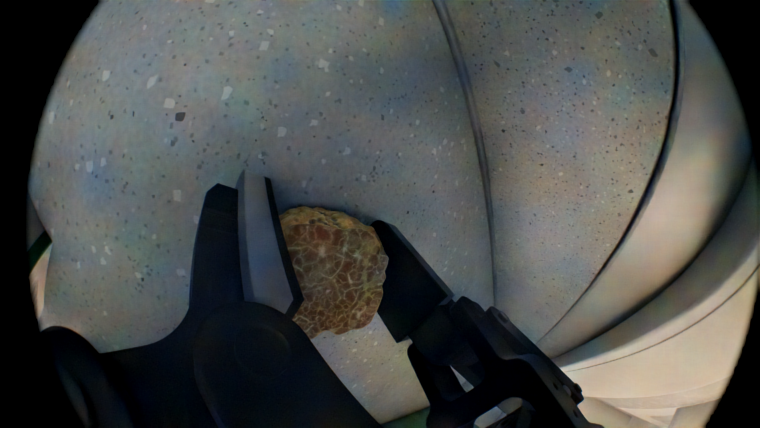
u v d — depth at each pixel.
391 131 0.079
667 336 0.053
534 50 0.059
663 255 0.067
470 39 0.074
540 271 0.172
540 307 0.219
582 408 0.347
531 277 0.190
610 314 0.139
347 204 0.078
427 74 0.080
